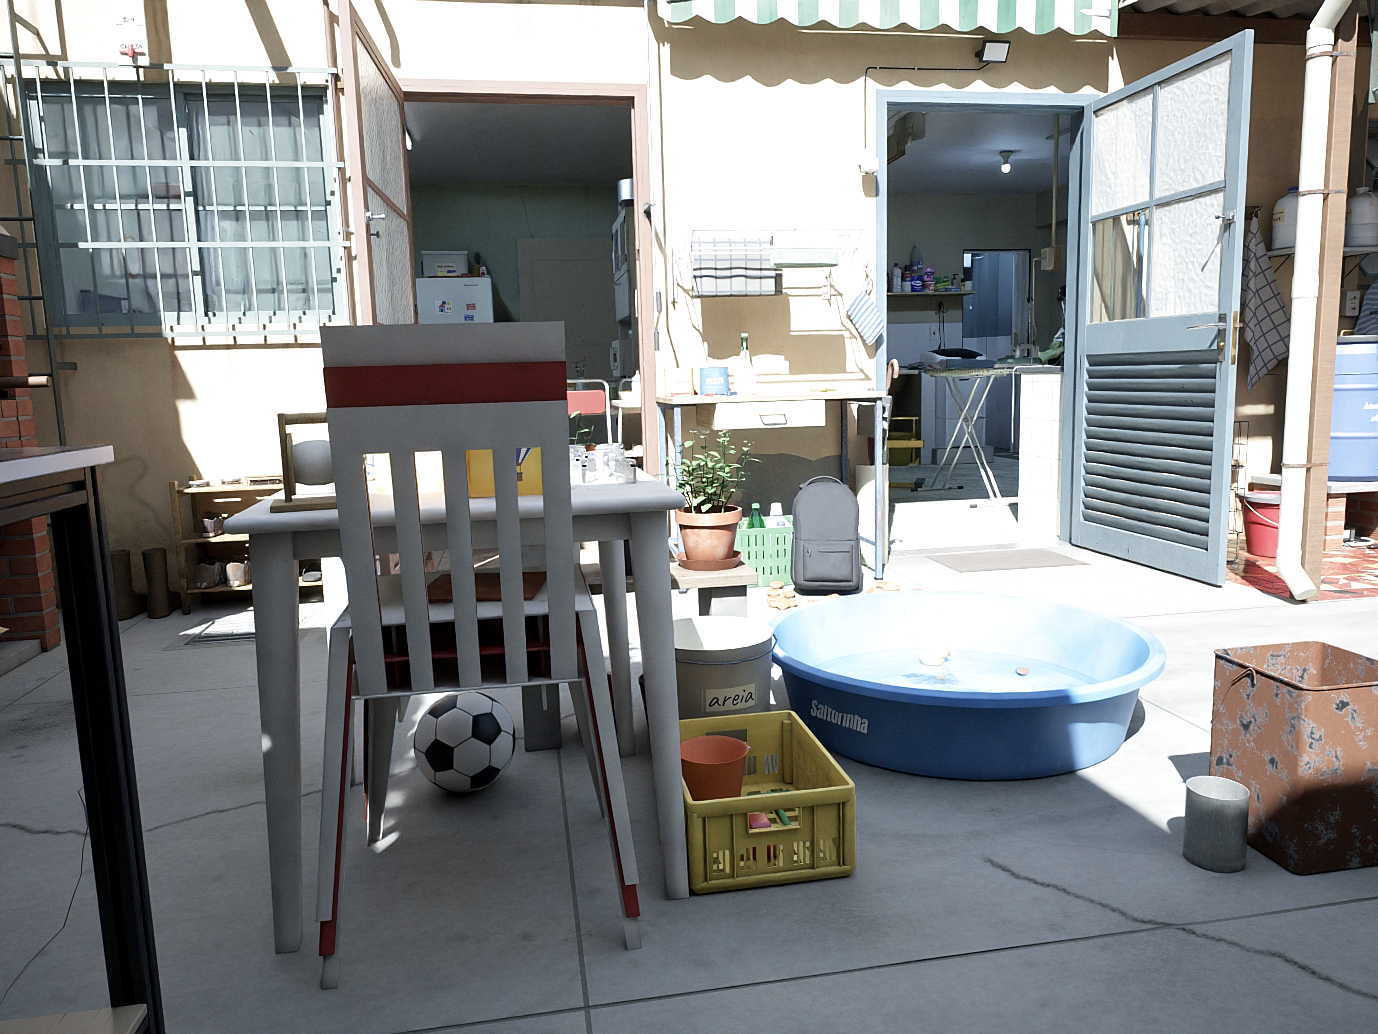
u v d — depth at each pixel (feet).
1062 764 6.811
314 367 13.145
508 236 26.838
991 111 14.728
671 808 5.308
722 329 14.055
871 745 7.024
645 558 5.122
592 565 8.082
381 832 6.149
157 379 12.818
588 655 4.791
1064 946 4.840
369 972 4.787
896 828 6.132
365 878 5.698
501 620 5.341
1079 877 5.486
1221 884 5.369
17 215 12.274
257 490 13.229
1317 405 11.163
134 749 7.859
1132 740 7.448
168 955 4.985
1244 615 10.983
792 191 13.965
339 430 4.245
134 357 12.735
